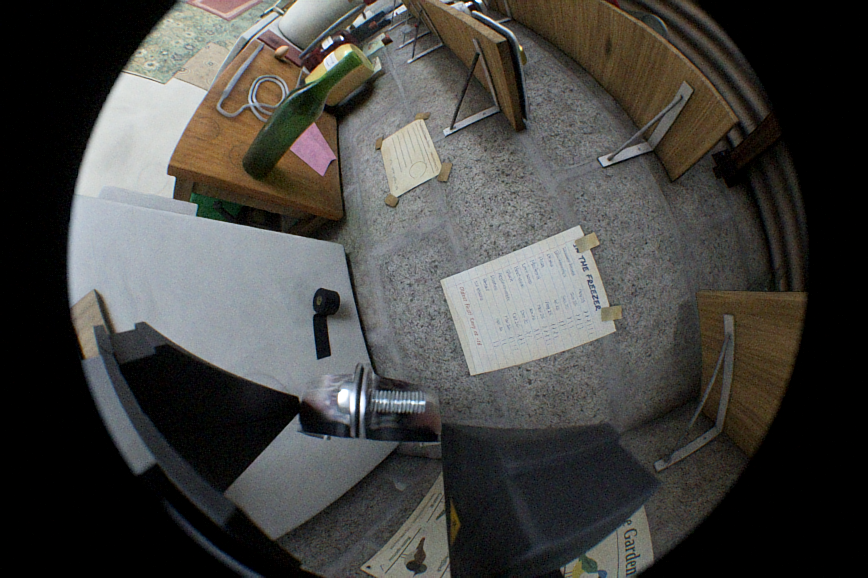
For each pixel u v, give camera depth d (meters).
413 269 0.473
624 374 0.273
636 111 0.247
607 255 0.313
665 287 0.254
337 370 0.369
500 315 0.384
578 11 0.168
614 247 0.307
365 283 0.531
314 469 0.216
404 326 0.472
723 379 0.092
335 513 0.208
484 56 0.261
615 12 0.099
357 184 0.574
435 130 0.480
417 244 0.474
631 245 0.292
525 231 0.380
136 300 0.081
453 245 0.437
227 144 0.247
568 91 0.343
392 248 0.500
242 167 0.281
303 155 0.445
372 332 0.509
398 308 0.482
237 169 0.270
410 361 0.460
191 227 0.185
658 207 0.265
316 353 0.344
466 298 0.414
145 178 0.304
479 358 0.392
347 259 0.565
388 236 0.510
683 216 0.237
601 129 0.316
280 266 0.337
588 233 0.330
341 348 0.401
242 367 0.210
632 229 0.292
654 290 0.265
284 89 0.402
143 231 0.101
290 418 0.080
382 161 0.544
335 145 0.587
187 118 0.489
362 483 0.326
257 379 0.223
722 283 0.178
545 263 0.358
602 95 0.307
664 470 0.095
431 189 0.471
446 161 0.460
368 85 0.631
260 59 0.302
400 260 0.489
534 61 0.376
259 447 0.050
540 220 0.369
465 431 0.050
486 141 0.423
